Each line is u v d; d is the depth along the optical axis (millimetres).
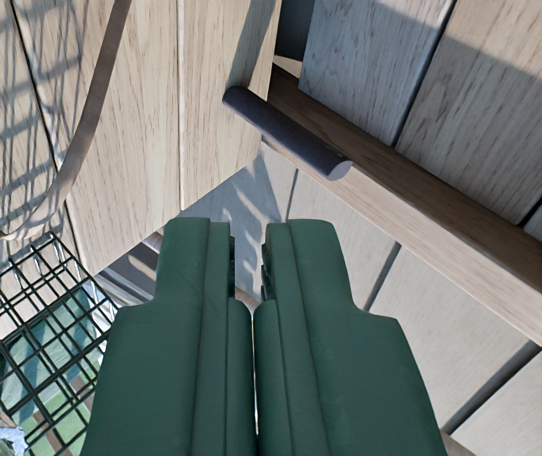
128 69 423
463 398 743
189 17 436
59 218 470
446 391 761
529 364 611
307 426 56
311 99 616
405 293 709
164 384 60
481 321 643
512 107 448
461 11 440
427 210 516
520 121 449
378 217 565
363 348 63
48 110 391
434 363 745
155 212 574
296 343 65
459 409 762
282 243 84
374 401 57
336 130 584
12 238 365
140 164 506
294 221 89
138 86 442
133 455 53
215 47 482
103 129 443
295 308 71
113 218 527
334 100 590
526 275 473
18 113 374
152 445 54
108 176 483
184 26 439
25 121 382
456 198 525
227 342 66
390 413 56
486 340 654
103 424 57
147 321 69
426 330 720
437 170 534
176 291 74
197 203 1059
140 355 64
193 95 501
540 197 482
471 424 741
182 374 61
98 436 55
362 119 573
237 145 613
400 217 541
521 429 678
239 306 72
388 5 485
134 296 1191
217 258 81
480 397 718
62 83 385
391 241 692
